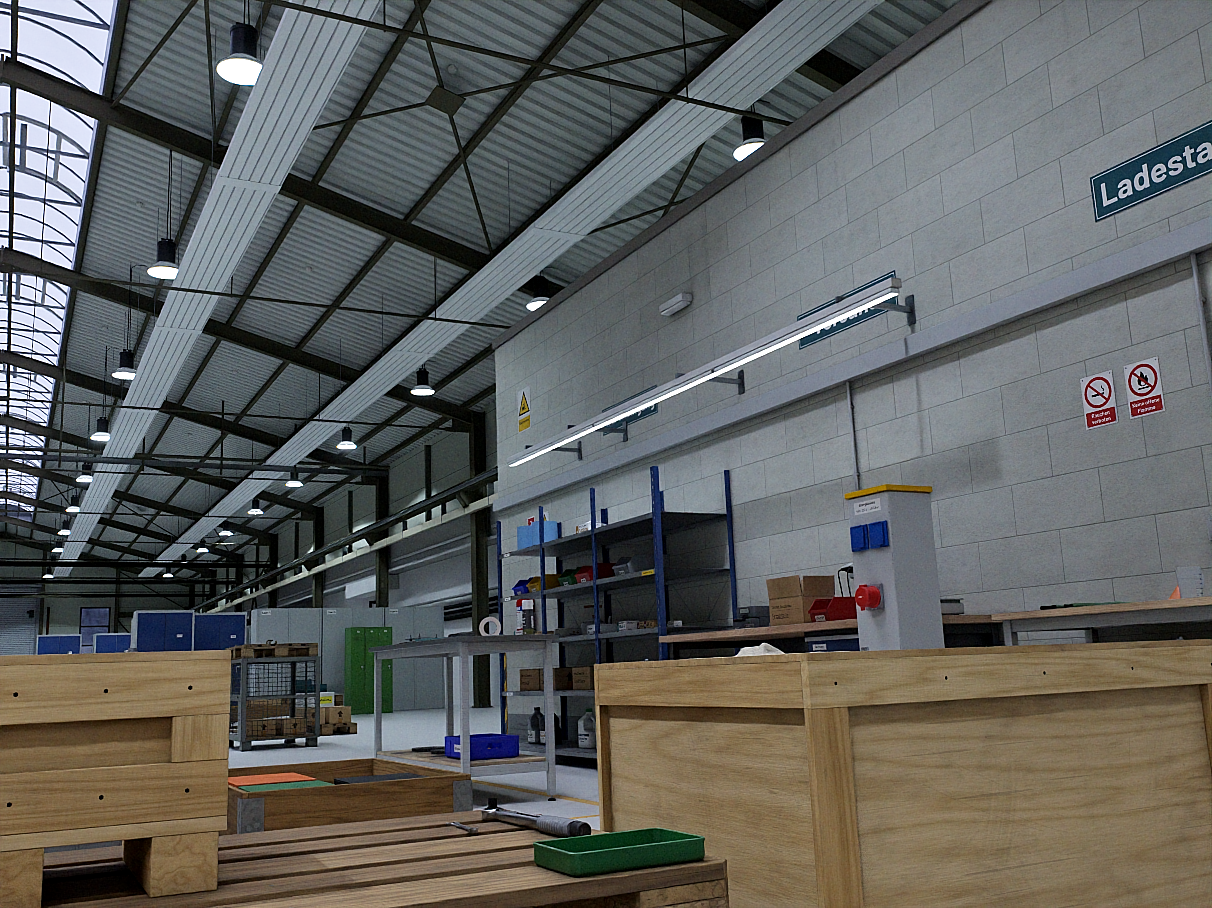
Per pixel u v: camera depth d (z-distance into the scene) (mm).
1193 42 4734
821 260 6879
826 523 6699
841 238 6721
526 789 6761
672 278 8459
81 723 1394
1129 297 4942
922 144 6150
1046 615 4512
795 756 1715
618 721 2213
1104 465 5008
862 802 1693
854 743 1707
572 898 1368
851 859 1643
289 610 24056
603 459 9165
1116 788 1952
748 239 7591
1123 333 4959
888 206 6367
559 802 6020
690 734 1979
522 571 10640
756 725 1808
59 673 1377
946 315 5919
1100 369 5054
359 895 1342
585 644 9400
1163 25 4866
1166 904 1956
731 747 1866
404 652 6906
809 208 7014
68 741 1383
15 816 1327
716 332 7880
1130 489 4885
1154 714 2033
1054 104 5365
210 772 1436
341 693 24250
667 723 2050
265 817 3688
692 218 8250
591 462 9353
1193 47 4733
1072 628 4894
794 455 7011
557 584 9136
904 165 6268
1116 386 4976
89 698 1387
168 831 1400
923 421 6027
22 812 1331
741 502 7495
